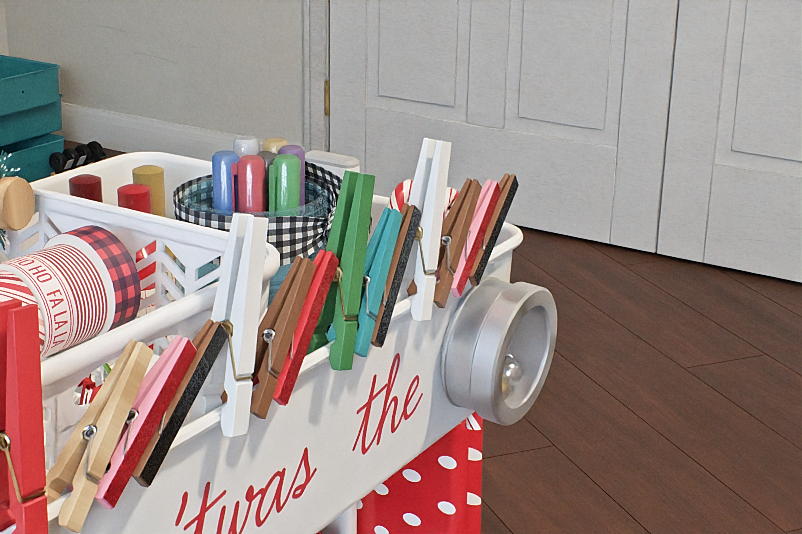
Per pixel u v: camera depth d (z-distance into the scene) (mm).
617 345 2536
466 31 3110
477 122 3153
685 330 2612
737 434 2196
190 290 590
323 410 576
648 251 3013
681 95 2865
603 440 2167
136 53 3663
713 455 2125
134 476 458
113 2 3655
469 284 672
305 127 3405
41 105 3448
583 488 2018
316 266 545
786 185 2799
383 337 584
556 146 3060
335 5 3273
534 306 664
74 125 3851
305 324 533
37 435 413
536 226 3148
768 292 2818
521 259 2985
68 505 433
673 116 2889
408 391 641
